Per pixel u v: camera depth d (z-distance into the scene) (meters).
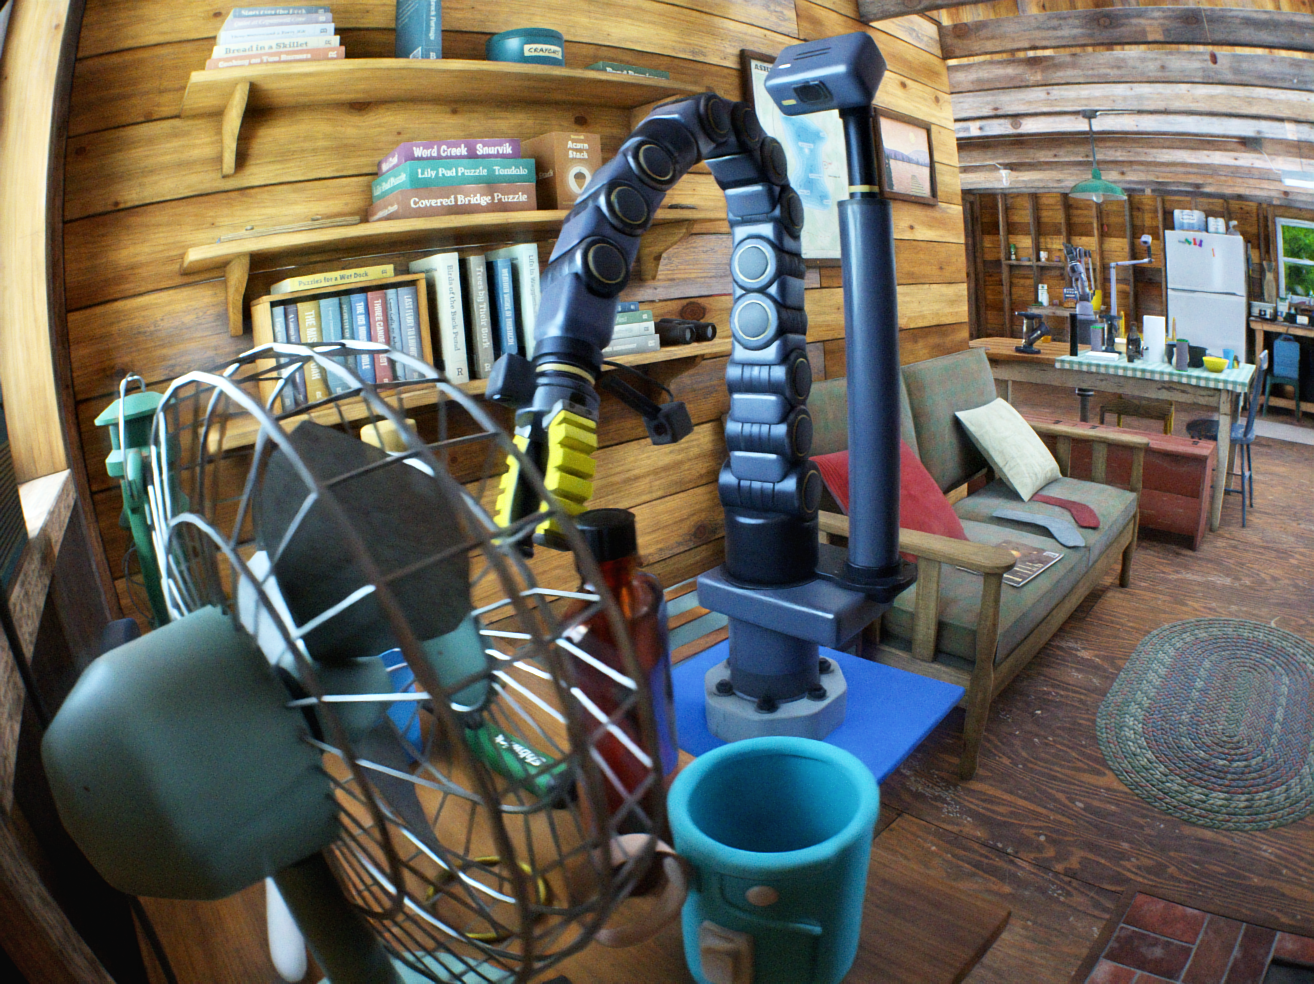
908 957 0.305
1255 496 3.262
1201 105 2.619
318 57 0.978
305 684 0.201
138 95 0.909
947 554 1.531
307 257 1.225
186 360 1.100
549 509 0.175
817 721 0.767
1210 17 1.647
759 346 0.717
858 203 0.639
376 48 1.211
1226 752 1.435
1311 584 2.172
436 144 1.173
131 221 0.970
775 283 0.703
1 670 0.257
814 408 1.991
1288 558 2.447
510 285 1.336
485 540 0.154
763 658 0.776
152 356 1.053
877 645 1.775
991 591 1.487
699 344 1.647
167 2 0.881
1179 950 0.907
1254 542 2.681
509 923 0.351
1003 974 1.016
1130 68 2.424
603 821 0.158
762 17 1.882
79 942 0.191
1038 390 6.778
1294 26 1.380
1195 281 5.513
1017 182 6.864
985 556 1.491
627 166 0.514
